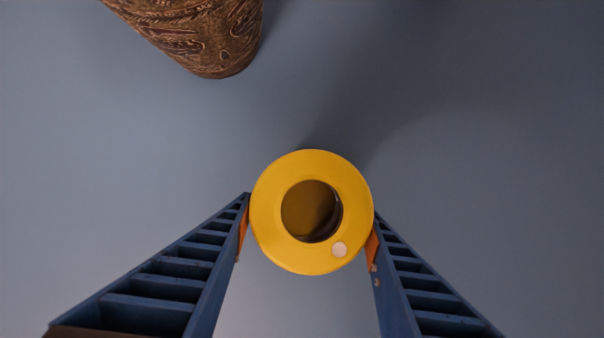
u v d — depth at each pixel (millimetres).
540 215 265
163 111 257
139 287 98
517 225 263
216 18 159
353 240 143
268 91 262
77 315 83
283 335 249
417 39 271
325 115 263
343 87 265
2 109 252
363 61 268
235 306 249
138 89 258
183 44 177
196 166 255
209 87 260
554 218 265
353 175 145
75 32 259
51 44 257
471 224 262
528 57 274
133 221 250
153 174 253
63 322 80
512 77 272
